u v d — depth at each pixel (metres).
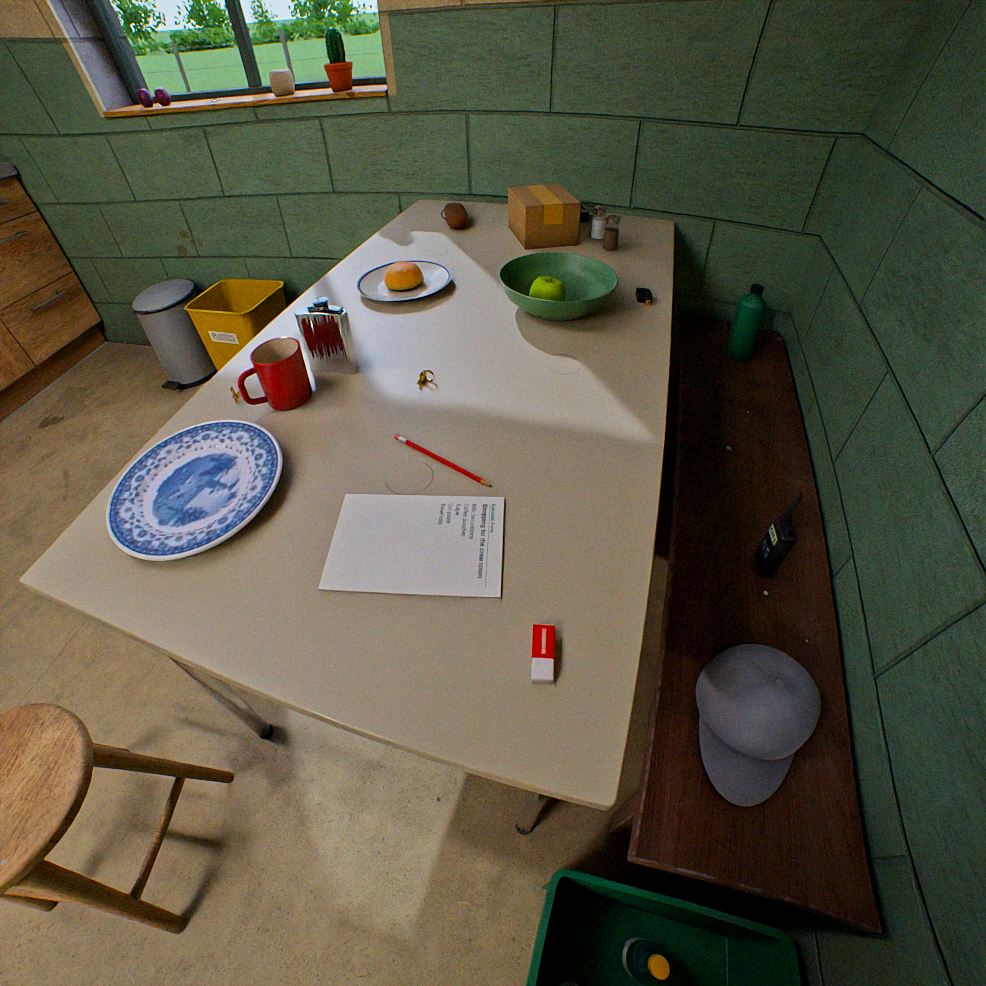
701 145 1.208
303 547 0.626
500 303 1.018
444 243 1.258
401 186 1.549
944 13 0.865
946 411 0.649
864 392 0.909
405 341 0.934
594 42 1.115
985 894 0.459
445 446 0.736
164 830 0.888
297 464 0.726
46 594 0.588
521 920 0.900
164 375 2.290
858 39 0.977
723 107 1.130
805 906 0.561
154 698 1.234
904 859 0.554
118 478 0.728
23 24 1.491
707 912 0.713
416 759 1.133
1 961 0.878
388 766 1.123
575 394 0.805
